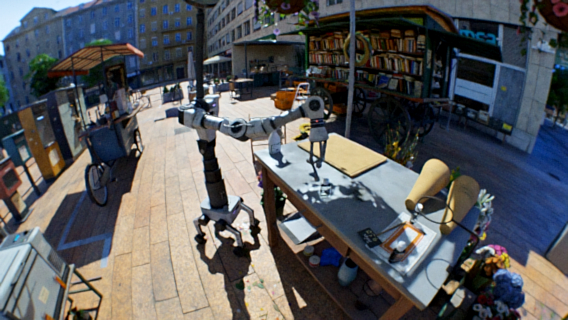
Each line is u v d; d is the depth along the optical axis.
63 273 0.648
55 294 0.489
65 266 0.698
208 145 1.339
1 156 1.008
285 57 12.065
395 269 0.514
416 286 0.444
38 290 0.379
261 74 11.107
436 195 0.824
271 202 1.429
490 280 0.713
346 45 1.515
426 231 0.629
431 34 2.169
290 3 0.956
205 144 1.282
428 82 2.551
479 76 6.463
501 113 4.191
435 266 0.489
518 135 3.642
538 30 1.938
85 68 2.492
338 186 0.940
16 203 1.217
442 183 0.769
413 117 3.728
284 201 1.867
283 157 1.217
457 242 0.552
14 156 1.336
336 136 1.473
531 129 3.159
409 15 2.146
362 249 0.605
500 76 3.829
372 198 0.846
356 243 0.631
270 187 1.368
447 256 0.510
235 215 1.580
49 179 2.329
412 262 0.521
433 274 0.465
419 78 2.707
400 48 2.575
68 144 2.977
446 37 2.153
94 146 2.285
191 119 0.975
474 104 7.210
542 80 2.405
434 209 0.737
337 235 0.711
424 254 0.543
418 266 0.506
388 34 2.671
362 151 1.236
